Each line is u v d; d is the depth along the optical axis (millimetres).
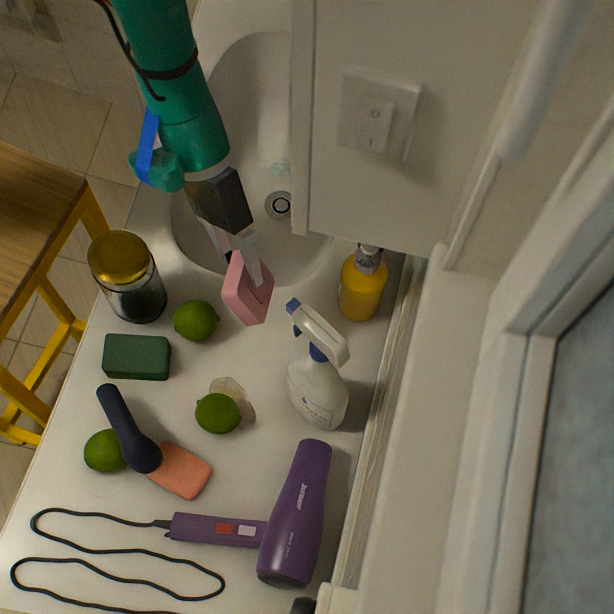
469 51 450
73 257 2028
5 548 936
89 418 999
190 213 1220
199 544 951
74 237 2048
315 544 896
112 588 927
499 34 436
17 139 2134
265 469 991
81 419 998
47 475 969
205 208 824
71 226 1137
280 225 1278
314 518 903
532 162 432
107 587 927
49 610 914
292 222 666
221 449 996
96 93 2183
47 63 2126
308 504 905
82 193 1131
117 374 1001
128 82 2102
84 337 1038
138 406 1009
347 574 846
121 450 910
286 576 865
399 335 972
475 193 468
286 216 1283
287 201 1294
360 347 1063
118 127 2175
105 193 2101
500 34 436
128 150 2153
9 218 1094
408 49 458
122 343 1005
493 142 445
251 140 1325
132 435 907
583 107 389
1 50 2134
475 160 527
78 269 2017
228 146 772
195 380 1028
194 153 743
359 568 674
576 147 415
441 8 429
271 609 930
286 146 1329
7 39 2086
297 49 480
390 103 490
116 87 2135
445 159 539
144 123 739
